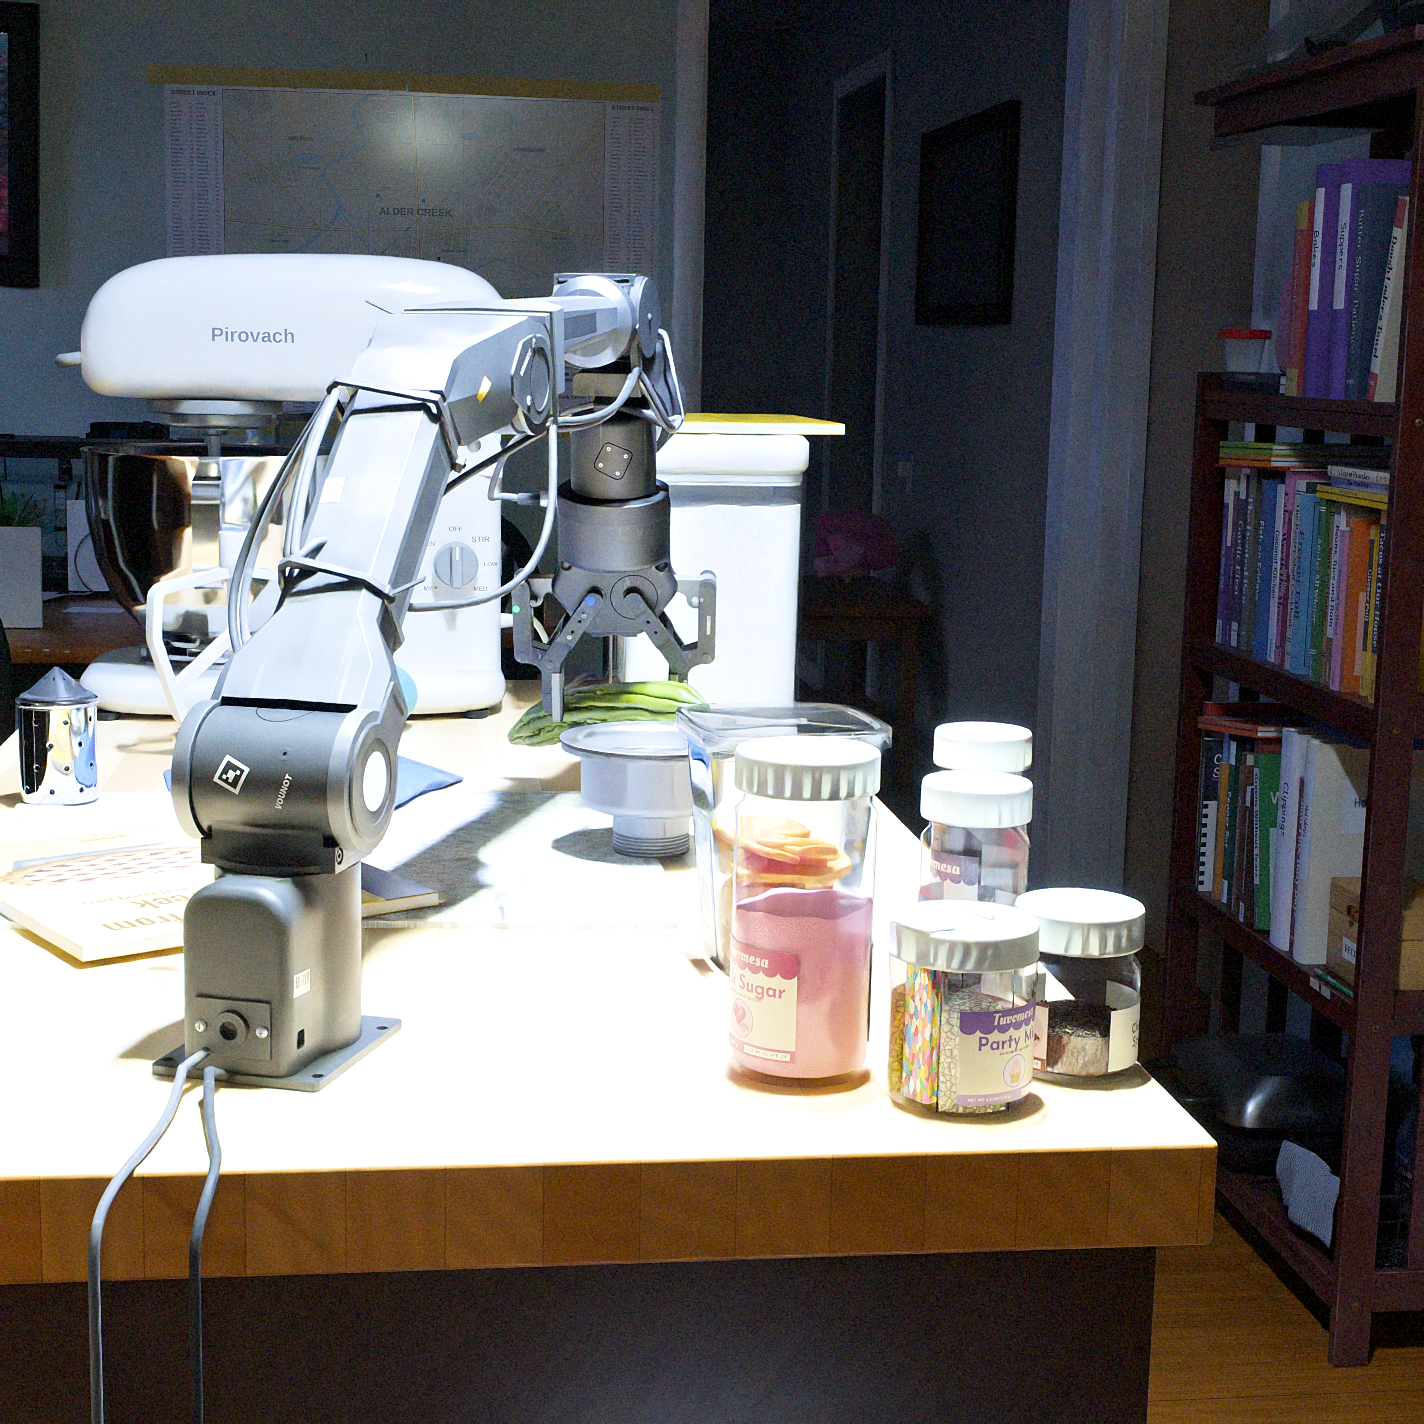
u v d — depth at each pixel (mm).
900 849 1409
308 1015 954
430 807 1487
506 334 1122
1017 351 5314
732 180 8763
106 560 1832
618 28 4432
